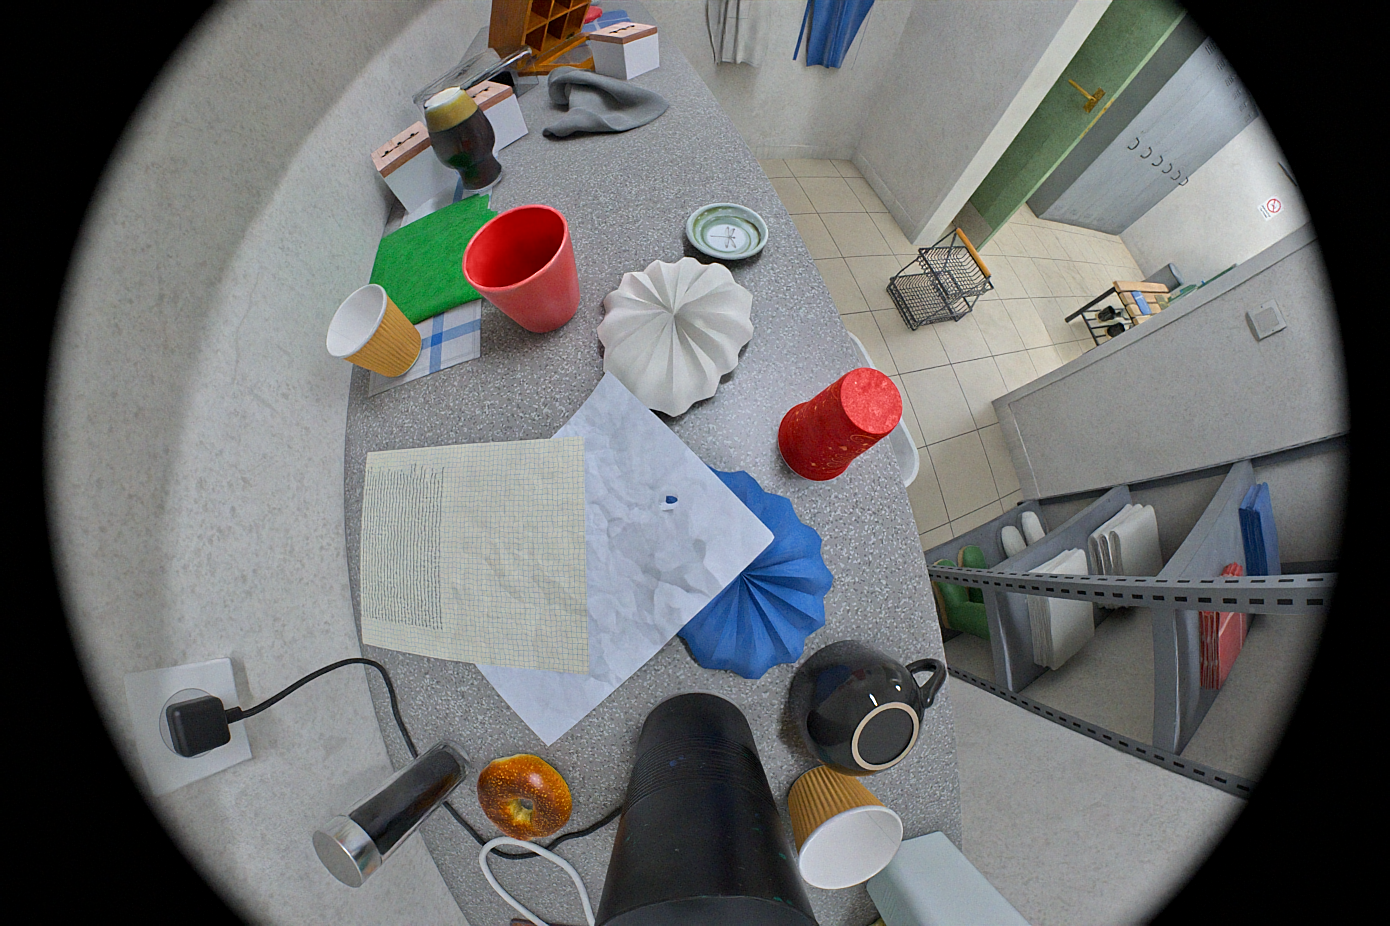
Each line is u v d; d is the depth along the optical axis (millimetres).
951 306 1462
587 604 281
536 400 326
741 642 246
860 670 218
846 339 351
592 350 340
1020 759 400
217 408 152
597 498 302
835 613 284
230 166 126
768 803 141
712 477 275
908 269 1506
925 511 1212
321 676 198
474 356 336
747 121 1434
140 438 82
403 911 123
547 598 280
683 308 312
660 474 288
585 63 509
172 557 96
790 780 243
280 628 175
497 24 397
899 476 315
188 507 117
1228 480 318
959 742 536
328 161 259
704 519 265
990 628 655
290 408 237
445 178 399
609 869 100
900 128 1274
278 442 218
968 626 881
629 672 265
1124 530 576
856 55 1073
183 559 105
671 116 456
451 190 410
